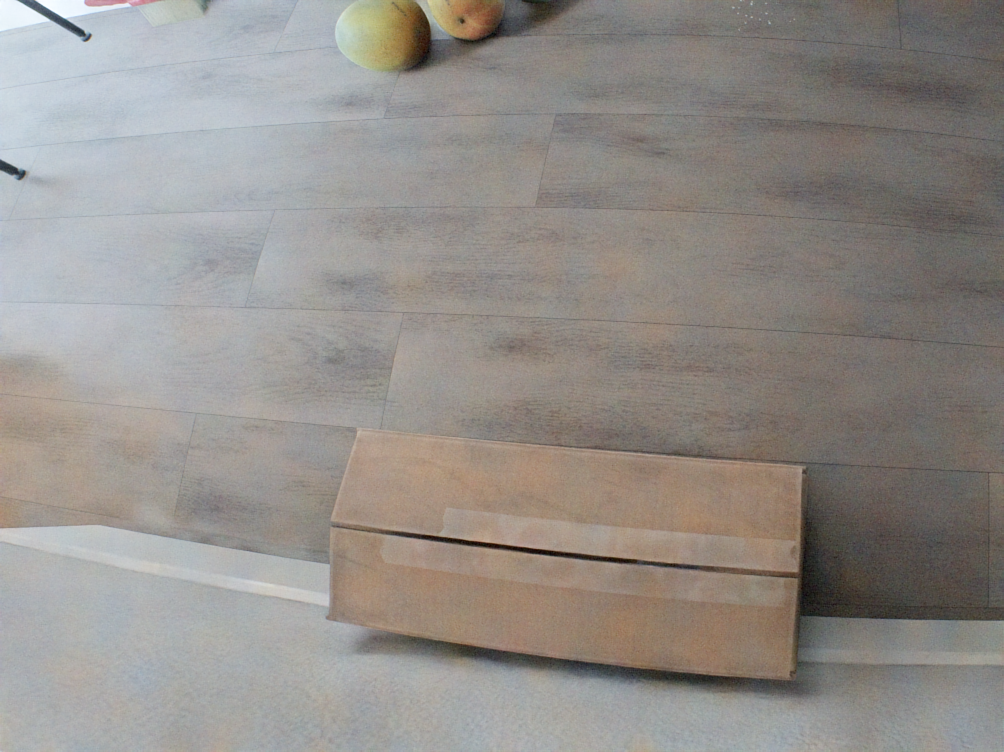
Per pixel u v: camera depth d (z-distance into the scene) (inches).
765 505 15.51
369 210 28.34
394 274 27.45
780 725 13.00
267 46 31.41
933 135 29.38
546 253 27.66
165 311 27.06
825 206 28.28
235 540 24.28
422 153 29.14
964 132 29.47
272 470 25.09
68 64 31.80
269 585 18.73
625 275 27.38
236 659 12.48
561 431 25.64
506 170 28.81
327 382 26.13
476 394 26.02
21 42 32.66
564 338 26.65
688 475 15.82
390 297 27.16
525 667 15.54
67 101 30.94
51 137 30.22
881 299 27.15
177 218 28.45
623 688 14.76
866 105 29.79
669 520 15.30
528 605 14.83
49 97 31.11
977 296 27.23
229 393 25.98
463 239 27.88
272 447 25.35
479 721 11.55
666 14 31.34
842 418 25.83
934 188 28.60
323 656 13.85
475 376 26.22
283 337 26.68
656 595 14.80
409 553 14.90
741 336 26.69
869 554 24.46
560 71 30.35
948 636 20.73
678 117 29.53
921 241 27.88
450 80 30.33
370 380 26.16
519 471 15.75
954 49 30.88
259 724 9.57
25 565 16.46
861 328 26.81
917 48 30.84
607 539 15.02
